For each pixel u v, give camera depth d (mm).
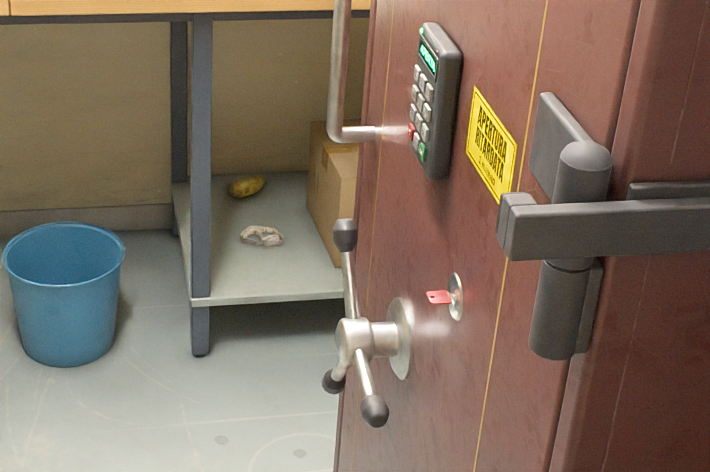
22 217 3164
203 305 2689
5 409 2580
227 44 3041
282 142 3206
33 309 2628
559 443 1021
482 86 1176
